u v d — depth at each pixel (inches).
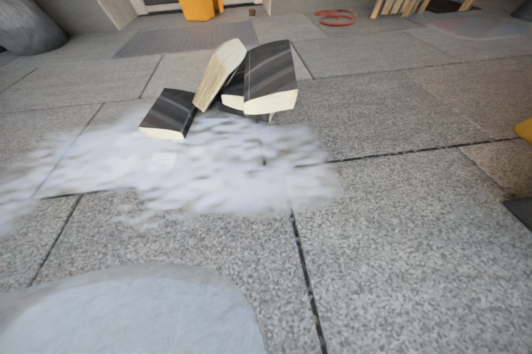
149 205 9.70
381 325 6.29
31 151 12.91
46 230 9.11
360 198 9.32
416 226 8.31
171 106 13.02
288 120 13.60
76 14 28.57
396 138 11.86
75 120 15.05
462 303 6.54
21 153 12.83
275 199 9.54
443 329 6.15
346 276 7.24
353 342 6.06
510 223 8.18
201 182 10.43
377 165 10.57
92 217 9.43
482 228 8.10
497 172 9.86
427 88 15.35
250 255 7.90
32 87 19.32
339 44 22.39
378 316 6.44
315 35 24.85
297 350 6.01
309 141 12.10
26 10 22.63
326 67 18.70
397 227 8.32
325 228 8.46
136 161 11.73
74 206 10.01
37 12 23.65
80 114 15.57
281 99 8.95
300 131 12.76
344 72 17.83
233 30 28.29
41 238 8.87
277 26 28.28
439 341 5.97
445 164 10.37
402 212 8.75
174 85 17.96
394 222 8.47
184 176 10.80
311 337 6.19
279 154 11.51
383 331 6.19
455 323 6.22
